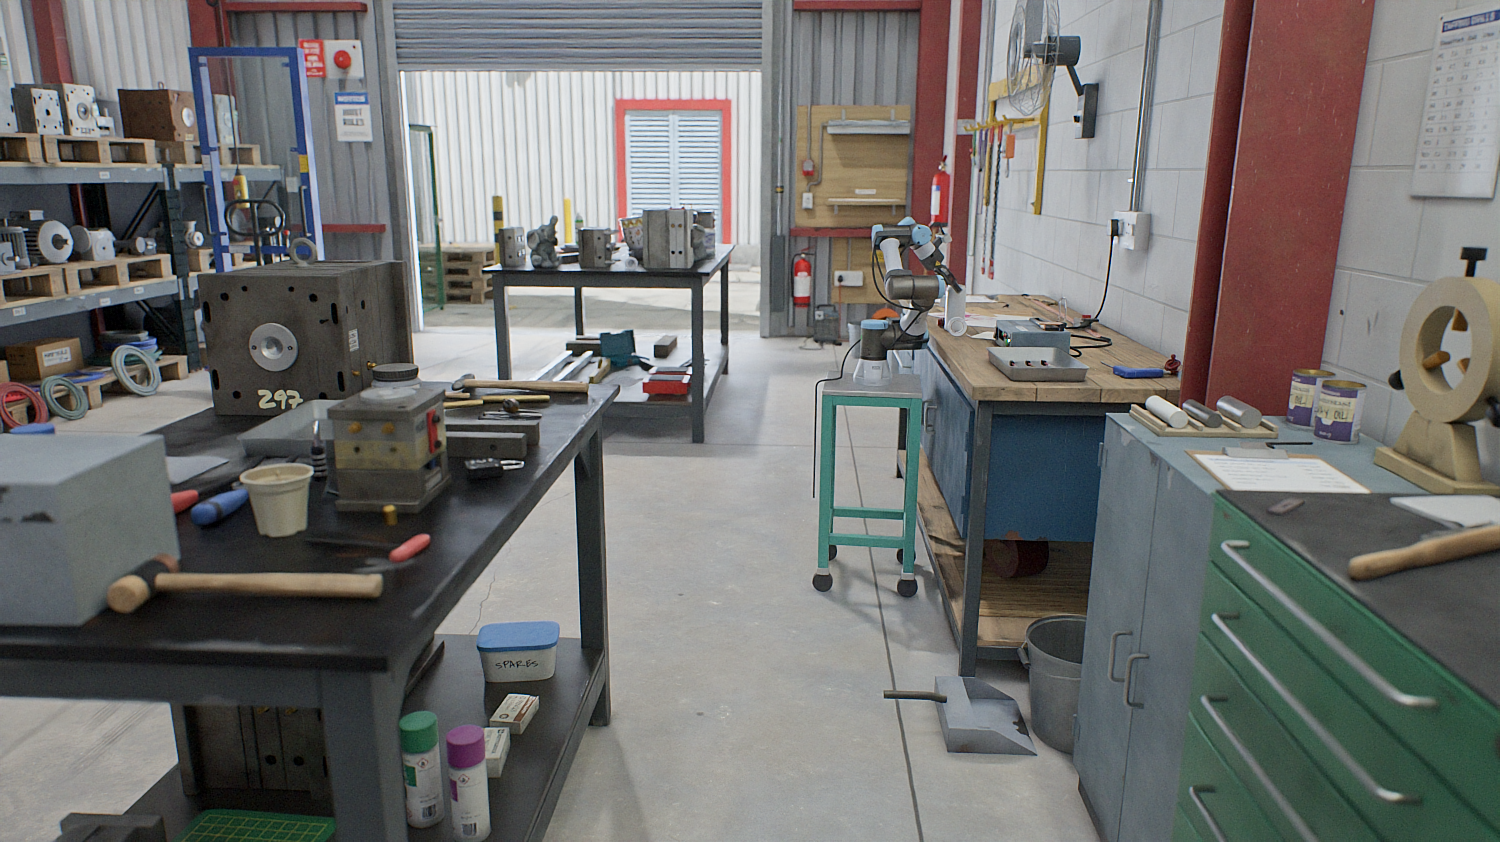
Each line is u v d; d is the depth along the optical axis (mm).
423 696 2249
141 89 6712
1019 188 5064
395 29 8031
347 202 8466
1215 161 2155
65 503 1097
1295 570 1171
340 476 1499
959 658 2760
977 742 2419
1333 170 2007
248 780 1906
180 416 5680
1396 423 1836
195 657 1069
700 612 3194
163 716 2568
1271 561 1231
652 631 3060
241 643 1082
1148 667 1797
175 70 7754
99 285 6067
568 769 2105
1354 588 1071
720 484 4503
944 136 7793
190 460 1721
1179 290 2900
